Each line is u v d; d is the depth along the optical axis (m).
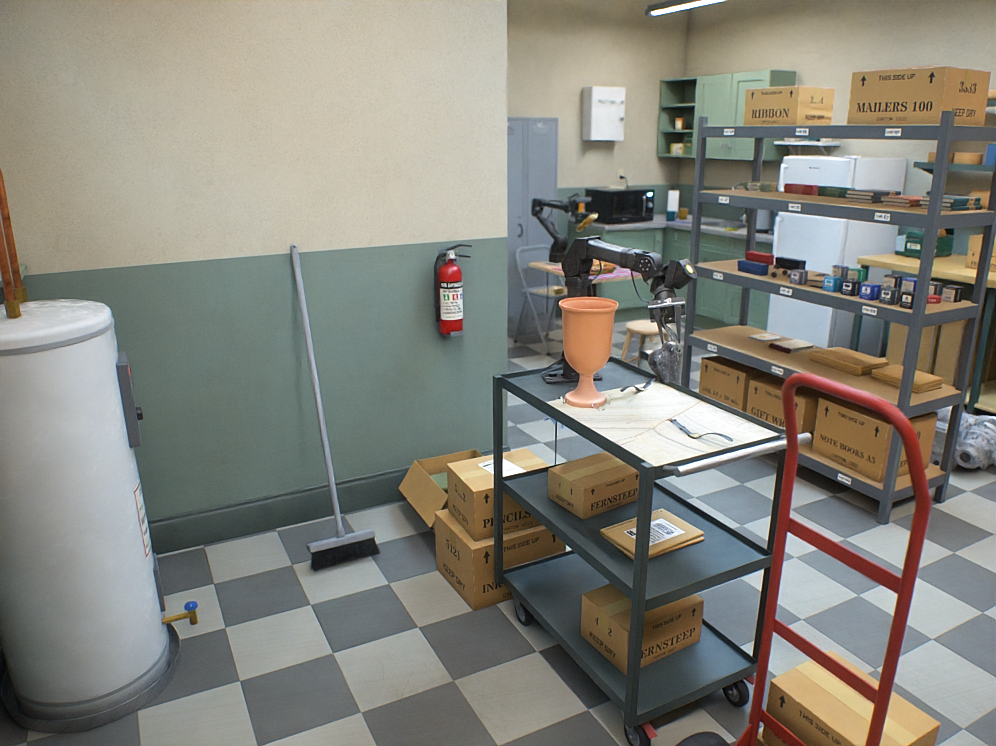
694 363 5.595
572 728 2.129
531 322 6.412
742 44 6.330
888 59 5.157
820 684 1.715
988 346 4.151
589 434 1.967
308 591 2.795
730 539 2.150
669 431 1.981
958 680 2.277
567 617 2.398
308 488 3.281
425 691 2.280
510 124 5.826
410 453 3.482
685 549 2.101
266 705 2.218
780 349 3.875
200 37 2.618
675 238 6.606
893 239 5.258
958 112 2.860
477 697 2.255
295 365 3.113
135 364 2.817
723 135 3.749
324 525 3.278
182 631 2.556
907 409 3.076
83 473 1.969
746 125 3.702
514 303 6.283
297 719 2.164
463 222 3.291
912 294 3.007
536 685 2.304
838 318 5.200
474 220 3.313
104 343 1.999
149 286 2.766
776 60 6.037
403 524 3.286
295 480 3.251
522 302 6.319
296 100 2.830
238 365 3.002
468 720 2.163
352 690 2.284
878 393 3.231
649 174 7.136
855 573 2.874
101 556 2.050
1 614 2.025
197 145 2.712
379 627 2.587
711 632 2.313
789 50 5.905
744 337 4.152
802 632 2.533
